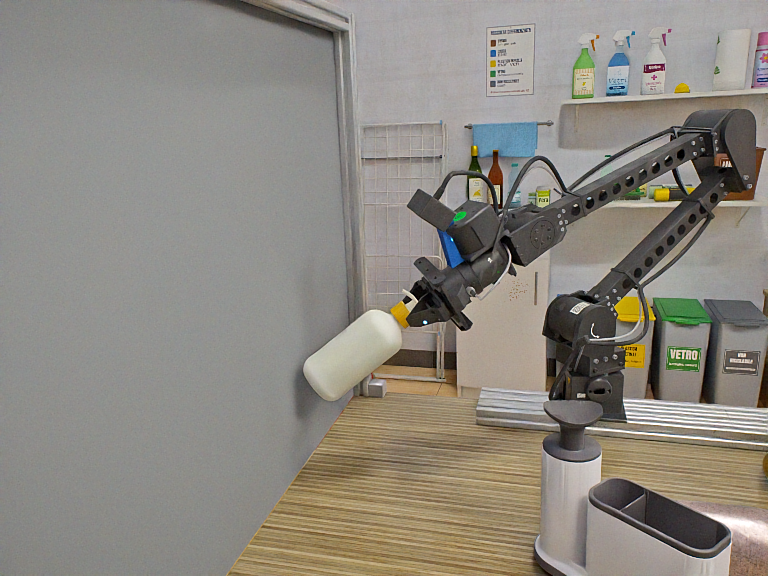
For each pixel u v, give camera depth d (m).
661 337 2.774
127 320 0.576
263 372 0.850
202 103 0.687
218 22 0.715
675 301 2.952
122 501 0.578
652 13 2.775
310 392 1.019
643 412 1.067
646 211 2.984
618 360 1.042
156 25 0.607
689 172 2.894
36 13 0.471
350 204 1.150
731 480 0.924
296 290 0.951
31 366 0.473
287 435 0.934
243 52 0.773
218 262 0.727
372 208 3.337
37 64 0.472
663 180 2.931
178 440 0.661
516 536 0.818
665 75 2.821
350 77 1.085
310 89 0.983
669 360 2.783
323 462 1.009
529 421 1.088
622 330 2.799
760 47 2.611
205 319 0.704
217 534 0.746
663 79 2.730
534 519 0.850
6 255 0.449
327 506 0.896
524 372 2.928
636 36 2.812
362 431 1.103
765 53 2.603
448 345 3.421
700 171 1.128
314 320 1.027
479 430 1.090
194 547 0.698
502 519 0.853
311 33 0.981
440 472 0.968
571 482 0.711
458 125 3.110
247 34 0.781
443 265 3.207
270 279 0.862
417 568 0.768
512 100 3.015
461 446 1.040
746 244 2.909
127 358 0.578
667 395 2.831
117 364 0.565
